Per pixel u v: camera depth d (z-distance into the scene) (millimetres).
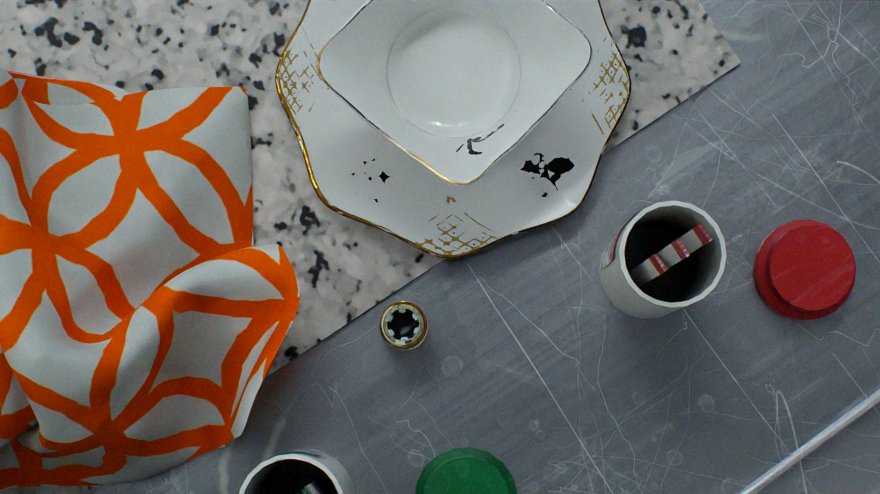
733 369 709
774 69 717
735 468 706
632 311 691
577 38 657
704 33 716
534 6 663
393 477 705
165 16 715
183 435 696
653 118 713
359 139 706
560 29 660
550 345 709
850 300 711
